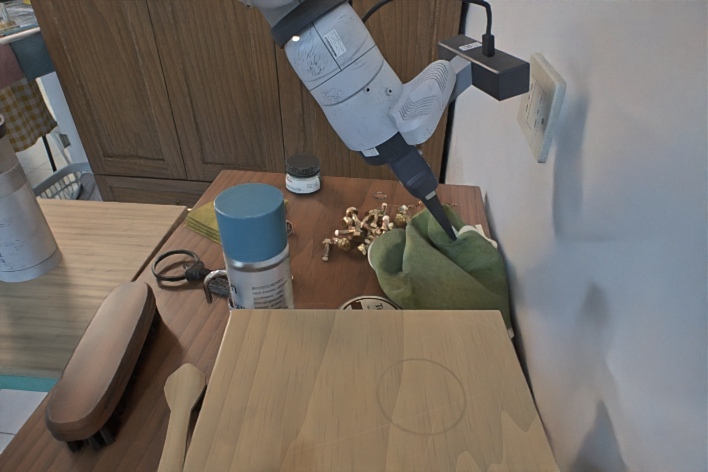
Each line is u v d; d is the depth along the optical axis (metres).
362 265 0.572
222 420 0.247
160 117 1.434
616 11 0.317
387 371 0.275
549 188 0.432
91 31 1.305
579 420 0.327
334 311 0.316
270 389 0.264
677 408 0.219
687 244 0.221
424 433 0.242
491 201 0.700
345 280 0.548
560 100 0.412
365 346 0.291
